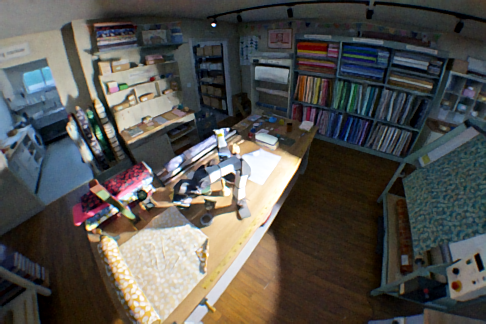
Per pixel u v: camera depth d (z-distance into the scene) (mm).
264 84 3893
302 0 1641
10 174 838
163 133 2275
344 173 2365
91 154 1468
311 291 992
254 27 3398
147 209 895
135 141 1791
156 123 2143
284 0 1689
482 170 619
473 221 493
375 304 788
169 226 818
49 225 1055
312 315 811
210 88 4448
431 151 1208
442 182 885
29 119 2132
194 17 2475
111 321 559
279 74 3220
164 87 2400
